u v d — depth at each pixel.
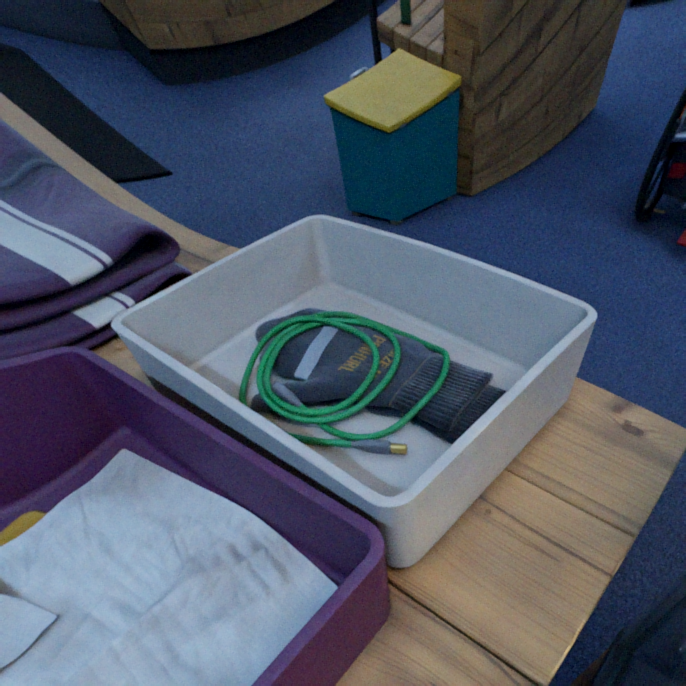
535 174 2.742
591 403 0.440
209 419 0.368
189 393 0.351
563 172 2.756
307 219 0.467
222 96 3.210
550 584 0.340
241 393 0.431
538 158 2.882
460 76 2.136
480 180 2.491
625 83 3.287
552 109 2.749
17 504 0.371
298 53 3.629
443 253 0.414
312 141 3.038
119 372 0.333
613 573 0.345
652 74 3.272
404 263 0.451
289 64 3.548
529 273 2.007
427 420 0.395
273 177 2.737
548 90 2.642
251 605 0.323
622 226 2.341
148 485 0.380
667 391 1.590
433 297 0.460
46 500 0.376
